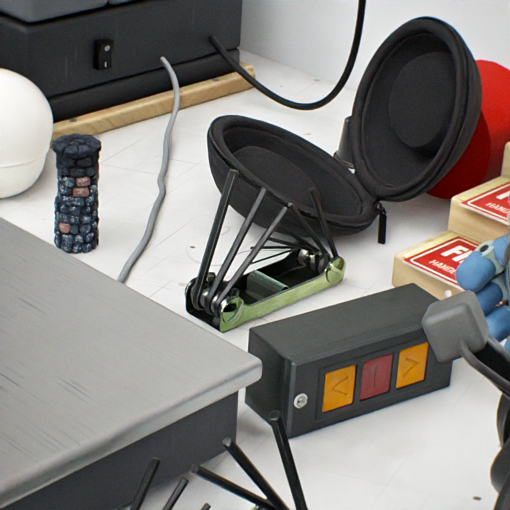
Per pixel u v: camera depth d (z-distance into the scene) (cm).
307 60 114.0
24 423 56.4
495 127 88.9
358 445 66.4
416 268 78.6
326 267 79.8
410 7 104.8
